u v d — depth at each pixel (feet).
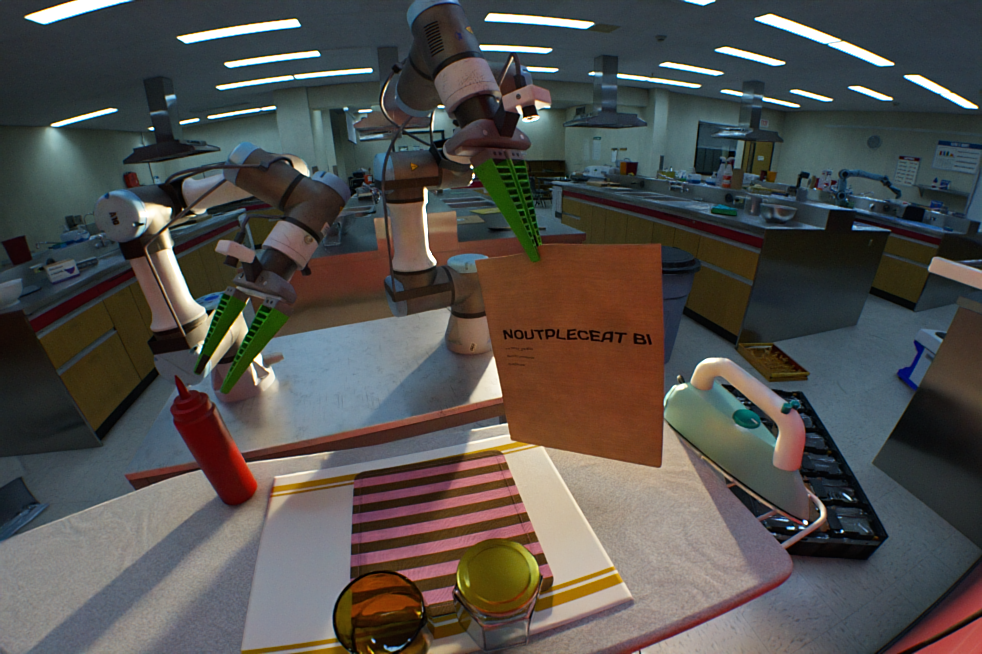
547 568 1.261
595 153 29.615
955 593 2.233
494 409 2.283
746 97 16.956
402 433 2.133
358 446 2.071
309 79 15.977
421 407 2.174
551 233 6.008
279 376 2.516
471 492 1.598
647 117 22.360
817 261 7.650
